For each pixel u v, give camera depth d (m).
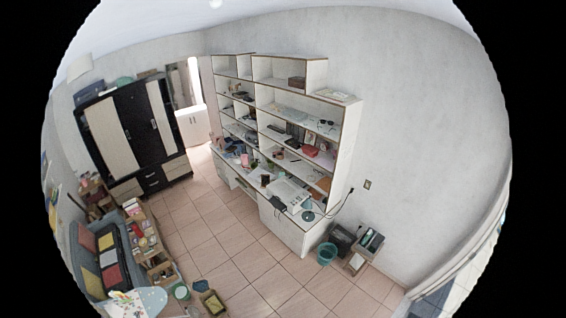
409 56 0.951
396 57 1.026
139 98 2.252
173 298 1.669
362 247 1.592
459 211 0.992
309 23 1.405
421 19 0.748
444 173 1.046
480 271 1.174
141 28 1.157
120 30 0.887
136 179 2.678
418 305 1.389
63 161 1.784
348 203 1.961
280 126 2.333
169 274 1.683
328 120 1.729
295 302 1.720
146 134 2.548
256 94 1.996
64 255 0.804
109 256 1.474
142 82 2.165
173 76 4.505
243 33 2.112
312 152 1.735
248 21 1.945
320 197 2.049
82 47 0.654
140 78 2.159
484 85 0.581
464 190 0.930
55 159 1.462
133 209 1.927
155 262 1.903
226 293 1.803
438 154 1.047
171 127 2.934
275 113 1.905
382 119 1.316
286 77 1.903
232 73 2.408
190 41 2.822
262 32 1.868
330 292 1.785
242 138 2.728
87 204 2.225
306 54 1.592
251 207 2.895
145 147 2.615
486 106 0.625
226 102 2.944
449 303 1.159
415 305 1.406
